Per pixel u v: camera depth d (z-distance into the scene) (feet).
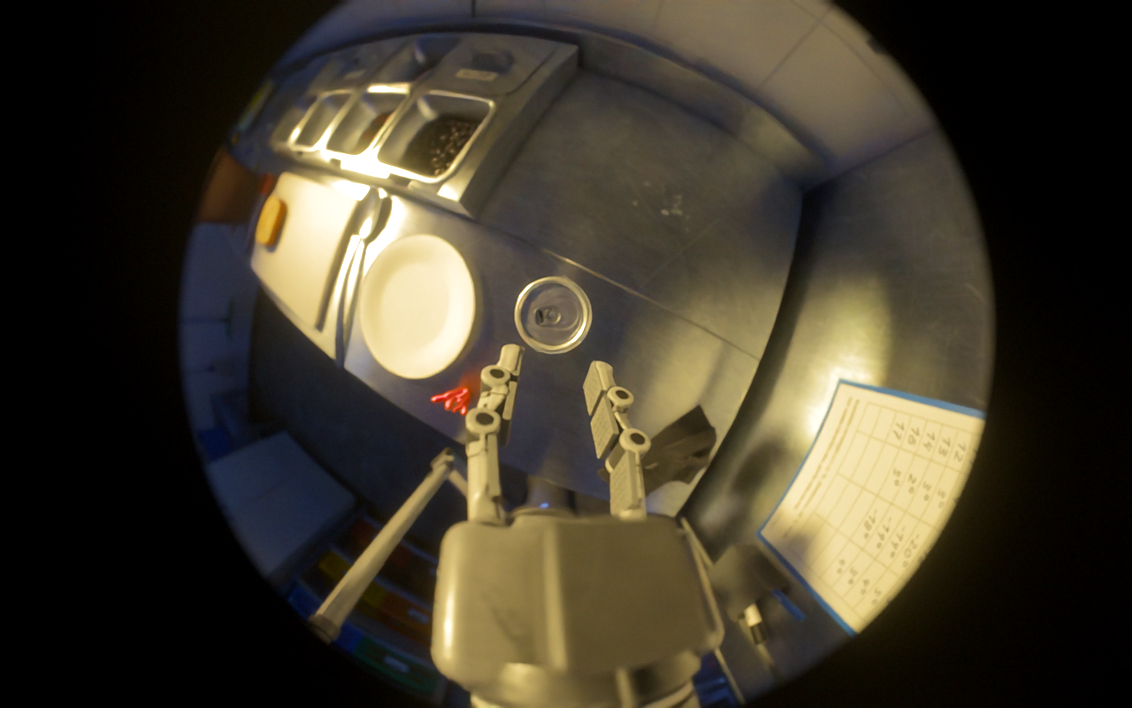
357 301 1.168
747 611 0.511
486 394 0.416
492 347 1.227
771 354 1.365
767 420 1.176
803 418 0.950
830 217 1.129
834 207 1.099
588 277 1.244
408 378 1.203
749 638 0.443
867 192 0.819
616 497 0.350
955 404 0.241
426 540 4.139
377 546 0.528
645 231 1.254
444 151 1.132
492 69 0.929
